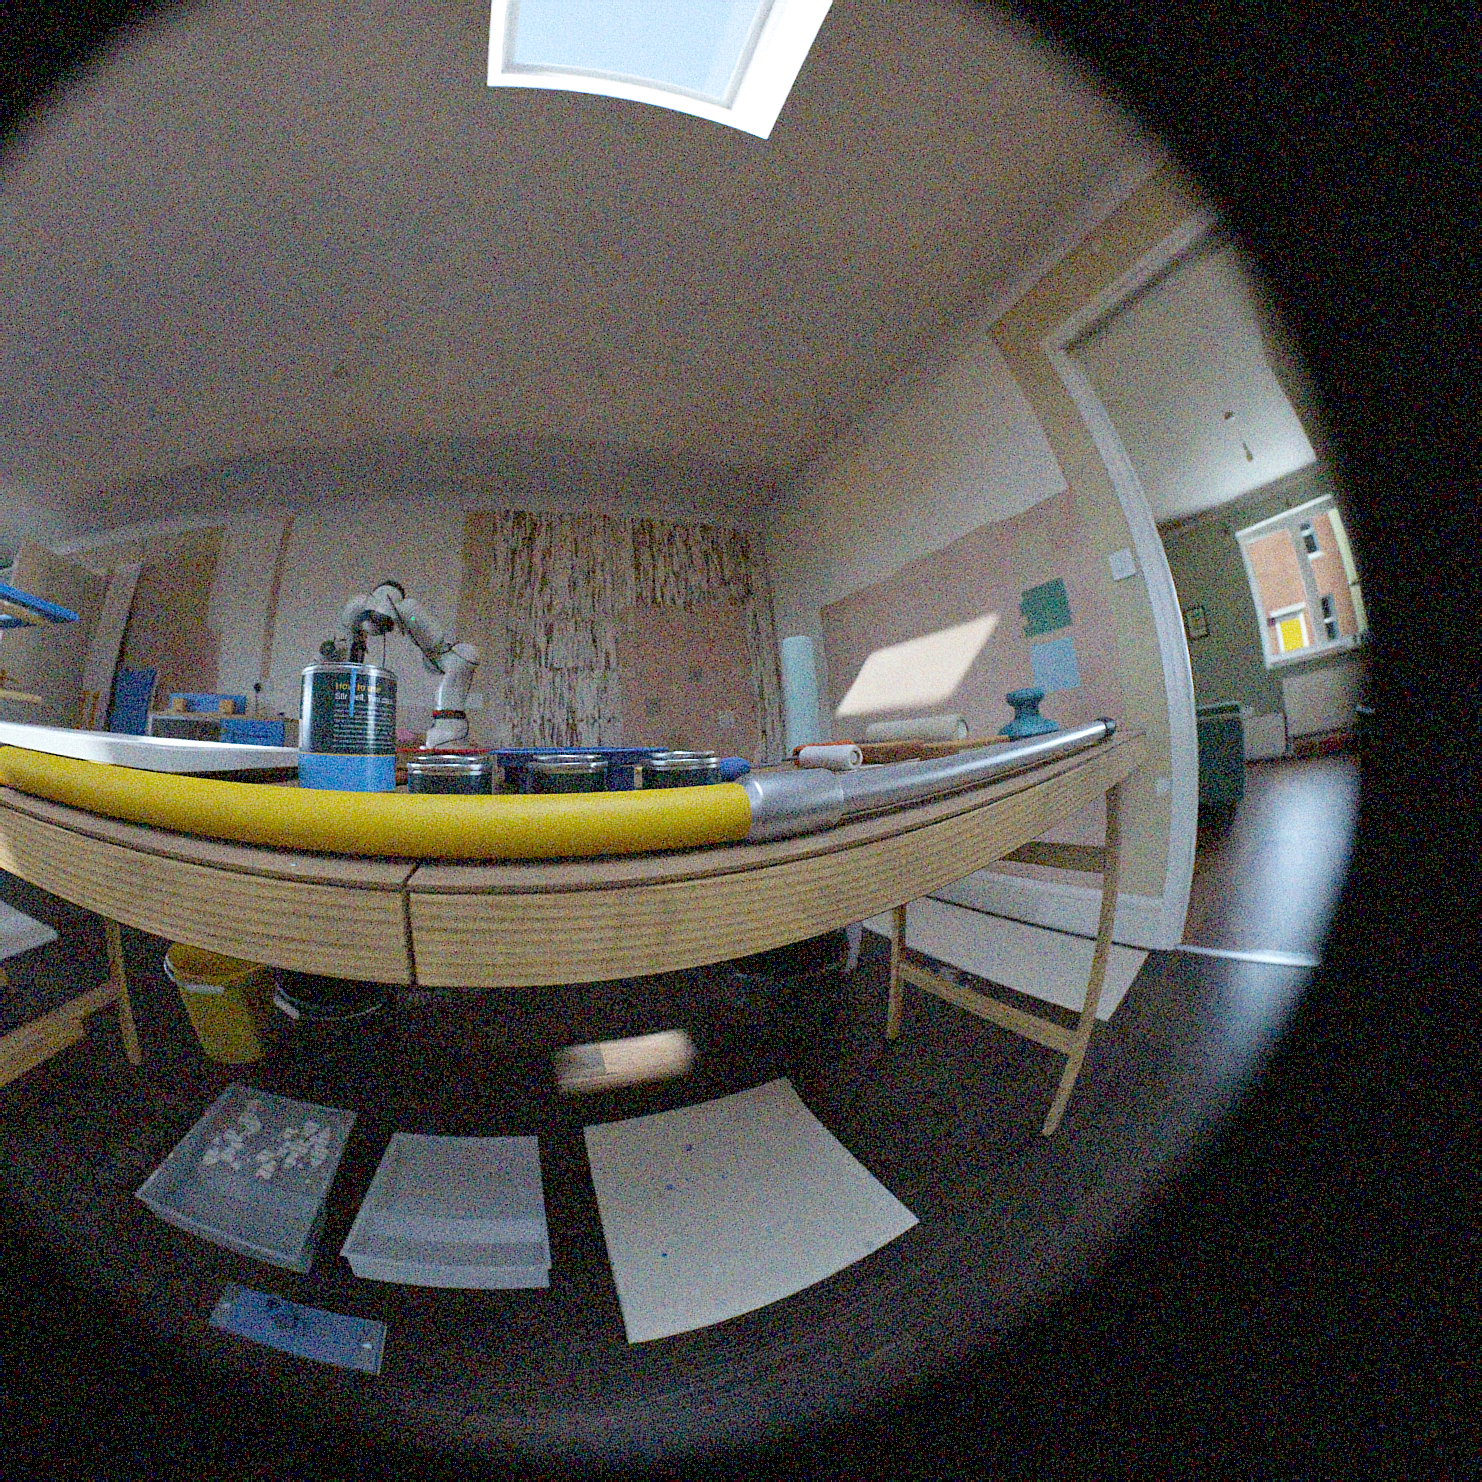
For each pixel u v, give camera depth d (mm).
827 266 970
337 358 1377
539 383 1702
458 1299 167
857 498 1946
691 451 2206
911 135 387
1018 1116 258
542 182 777
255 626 2300
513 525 2672
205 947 113
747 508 2793
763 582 2890
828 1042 708
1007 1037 464
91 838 108
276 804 146
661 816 169
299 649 2330
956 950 906
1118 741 245
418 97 443
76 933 680
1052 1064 314
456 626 2509
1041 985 554
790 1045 713
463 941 133
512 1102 625
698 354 1509
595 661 2601
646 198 832
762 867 156
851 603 2074
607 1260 252
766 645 2806
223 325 1012
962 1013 621
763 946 148
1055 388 724
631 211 883
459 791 227
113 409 1126
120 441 1345
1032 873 919
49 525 1694
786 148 579
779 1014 726
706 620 2764
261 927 120
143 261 574
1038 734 401
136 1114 257
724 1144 467
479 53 345
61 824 104
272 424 1666
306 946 122
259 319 1056
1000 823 181
